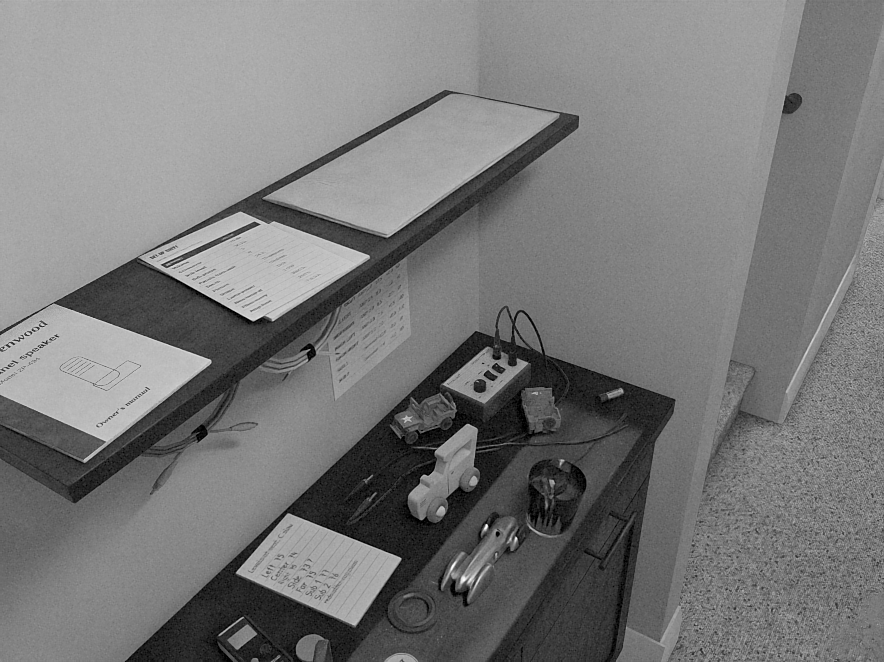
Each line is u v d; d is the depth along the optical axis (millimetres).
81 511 988
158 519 1103
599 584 1576
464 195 1047
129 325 828
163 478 1016
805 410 2767
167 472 1019
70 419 707
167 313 844
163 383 744
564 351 1653
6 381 753
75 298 872
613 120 1354
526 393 1444
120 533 1052
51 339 805
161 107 914
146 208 937
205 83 955
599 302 1548
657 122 1315
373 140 1192
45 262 850
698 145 1297
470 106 1283
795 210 2347
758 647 2054
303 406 1304
